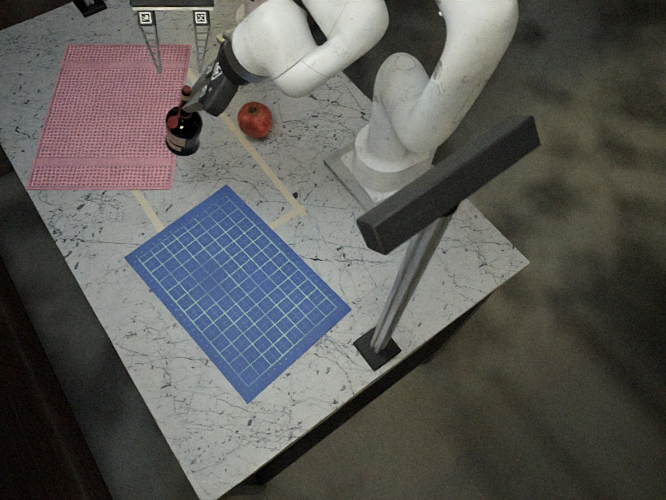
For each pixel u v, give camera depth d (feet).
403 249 3.198
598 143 6.868
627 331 5.725
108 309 3.003
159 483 4.992
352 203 3.341
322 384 2.828
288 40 2.099
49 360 5.503
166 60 3.856
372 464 5.091
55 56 3.871
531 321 5.763
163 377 2.835
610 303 5.869
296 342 2.919
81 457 4.797
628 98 7.220
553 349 5.625
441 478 5.043
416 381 5.453
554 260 6.099
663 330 5.736
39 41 3.936
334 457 5.115
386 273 3.125
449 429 5.245
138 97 3.695
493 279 3.117
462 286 3.094
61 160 3.447
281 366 2.859
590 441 5.211
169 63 3.843
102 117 3.611
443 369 5.513
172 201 3.330
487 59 2.023
